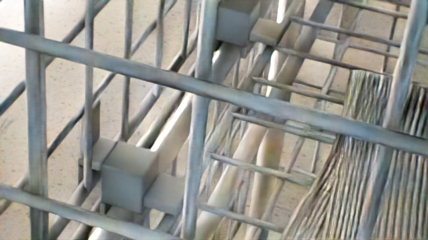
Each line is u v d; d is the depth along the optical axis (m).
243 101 0.150
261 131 0.397
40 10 0.258
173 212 0.338
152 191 0.342
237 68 0.519
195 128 0.159
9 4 1.569
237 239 0.672
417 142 0.144
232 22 0.439
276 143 0.632
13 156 1.249
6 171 1.224
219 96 0.150
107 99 1.373
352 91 0.366
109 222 0.175
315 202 0.342
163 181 0.347
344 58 1.522
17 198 0.179
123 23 1.551
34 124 0.171
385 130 0.145
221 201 0.358
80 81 1.404
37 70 0.165
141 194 0.339
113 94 1.384
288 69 0.437
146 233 0.173
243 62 1.486
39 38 0.158
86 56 0.156
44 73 0.270
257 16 0.448
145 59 1.468
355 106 0.363
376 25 1.618
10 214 1.159
